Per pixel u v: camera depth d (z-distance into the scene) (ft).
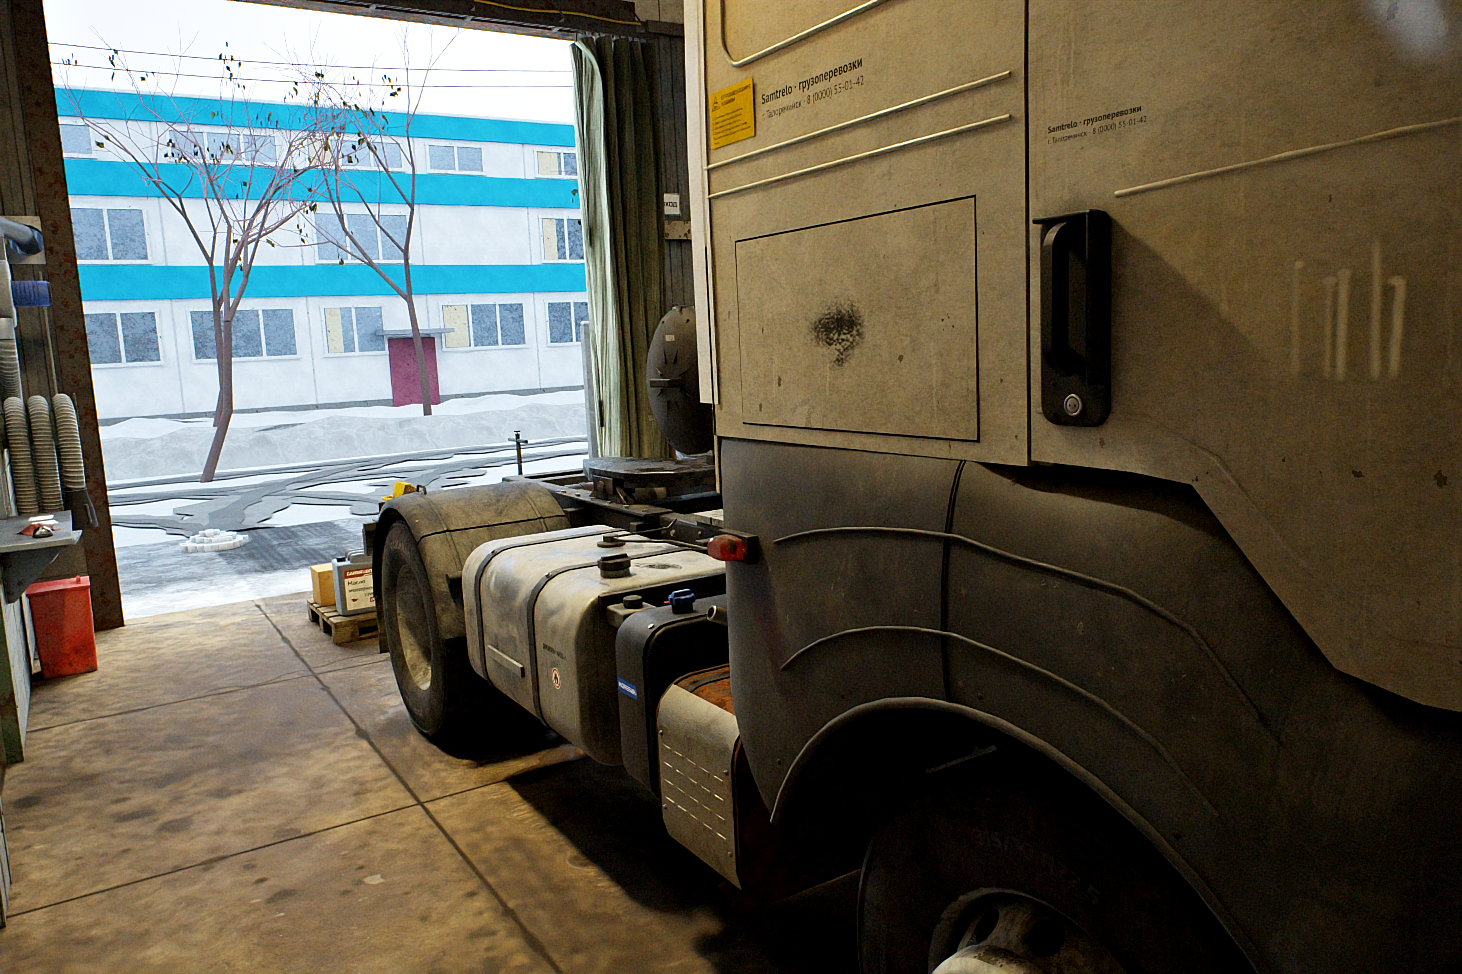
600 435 28.929
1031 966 5.613
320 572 22.362
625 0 28.667
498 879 11.477
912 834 6.485
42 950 10.506
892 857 6.681
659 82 29.478
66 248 22.292
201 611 24.567
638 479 14.782
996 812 5.844
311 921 10.806
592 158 27.582
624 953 9.970
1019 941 5.820
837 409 6.326
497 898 11.080
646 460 16.267
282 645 21.302
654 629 9.487
